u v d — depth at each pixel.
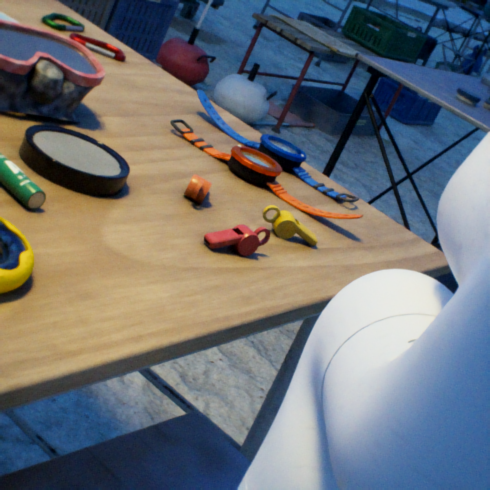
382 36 4.963
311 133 4.753
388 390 0.424
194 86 4.558
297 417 0.541
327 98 5.377
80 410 1.827
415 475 0.425
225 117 1.257
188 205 0.902
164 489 0.782
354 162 4.609
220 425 1.997
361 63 7.740
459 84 2.612
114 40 1.371
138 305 0.678
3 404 0.527
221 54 5.547
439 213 0.498
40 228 0.719
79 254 0.709
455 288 2.793
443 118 7.085
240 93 4.162
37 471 0.734
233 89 4.170
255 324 0.749
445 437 0.418
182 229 0.842
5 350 0.555
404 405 0.419
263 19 4.360
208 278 0.773
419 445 0.421
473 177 0.466
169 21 3.325
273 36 7.010
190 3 5.932
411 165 5.120
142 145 1.002
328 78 6.430
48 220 0.738
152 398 1.975
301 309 0.810
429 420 0.417
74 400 1.847
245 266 0.830
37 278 0.648
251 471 0.565
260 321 0.753
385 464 0.427
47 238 0.709
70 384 0.573
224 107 4.199
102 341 0.612
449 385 0.411
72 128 0.953
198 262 0.793
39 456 1.654
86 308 0.641
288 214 0.934
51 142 0.844
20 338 0.573
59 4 1.422
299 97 4.947
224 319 0.718
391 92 6.139
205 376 2.151
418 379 0.416
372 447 0.428
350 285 0.547
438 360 0.411
